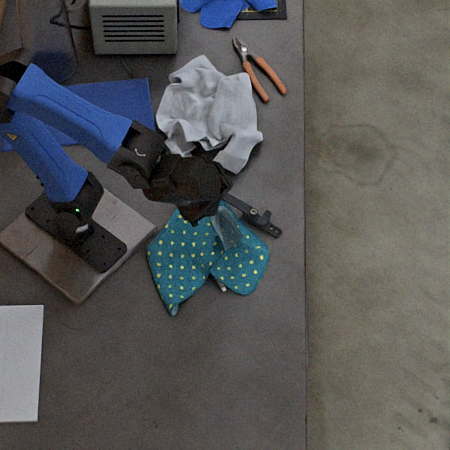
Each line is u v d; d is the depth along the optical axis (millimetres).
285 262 2015
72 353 1912
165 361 1906
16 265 2003
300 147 2153
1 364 1892
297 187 2103
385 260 3070
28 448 1819
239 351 1918
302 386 1885
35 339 1918
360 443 2784
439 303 3000
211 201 1829
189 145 2136
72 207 1888
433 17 3555
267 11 2338
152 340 1927
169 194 1747
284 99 2216
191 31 2309
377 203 3170
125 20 2174
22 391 1866
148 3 2146
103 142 1697
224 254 2015
